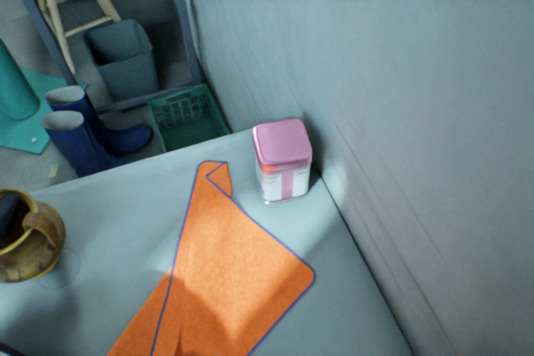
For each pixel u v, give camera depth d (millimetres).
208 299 680
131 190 796
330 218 765
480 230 409
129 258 729
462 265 456
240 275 711
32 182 1828
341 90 613
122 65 1805
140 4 2422
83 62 2191
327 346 655
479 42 338
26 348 656
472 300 458
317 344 656
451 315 510
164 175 813
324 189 795
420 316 591
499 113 341
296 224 759
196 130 1957
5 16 2376
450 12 359
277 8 765
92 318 678
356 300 690
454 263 469
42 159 1888
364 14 490
